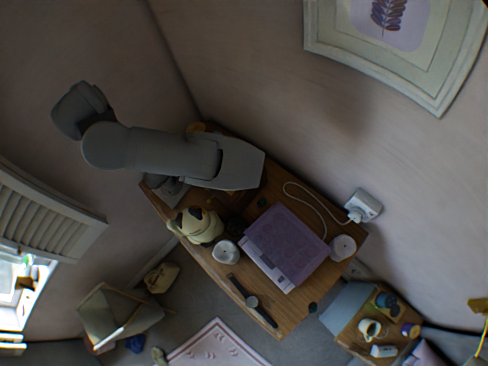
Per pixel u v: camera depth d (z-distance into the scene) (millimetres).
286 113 465
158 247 1439
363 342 583
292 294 503
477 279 174
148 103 702
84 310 870
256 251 525
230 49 403
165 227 1352
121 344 1232
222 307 1306
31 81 285
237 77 486
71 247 581
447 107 137
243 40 349
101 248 951
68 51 331
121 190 862
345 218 566
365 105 269
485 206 132
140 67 571
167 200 714
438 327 437
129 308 957
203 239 556
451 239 243
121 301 945
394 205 373
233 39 365
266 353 1079
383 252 555
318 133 431
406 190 311
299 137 504
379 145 305
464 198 177
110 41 418
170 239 1500
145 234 1217
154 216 1183
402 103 204
